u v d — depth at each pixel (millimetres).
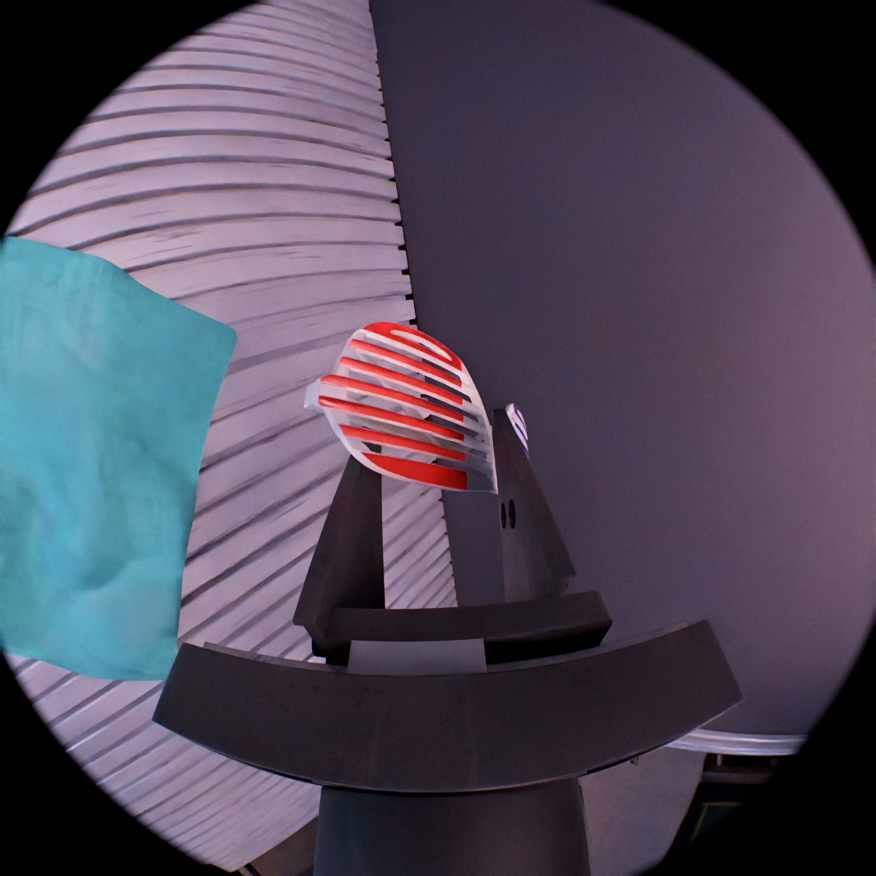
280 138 217
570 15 104
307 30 149
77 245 107
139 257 154
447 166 295
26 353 85
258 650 282
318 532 338
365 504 91
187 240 182
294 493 323
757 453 222
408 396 101
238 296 232
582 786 949
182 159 150
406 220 359
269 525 290
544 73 176
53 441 112
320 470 332
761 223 140
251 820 226
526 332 337
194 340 204
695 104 112
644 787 799
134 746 136
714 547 280
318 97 216
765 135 82
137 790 109
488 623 52
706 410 248
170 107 110
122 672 145
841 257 87
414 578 490
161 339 180
